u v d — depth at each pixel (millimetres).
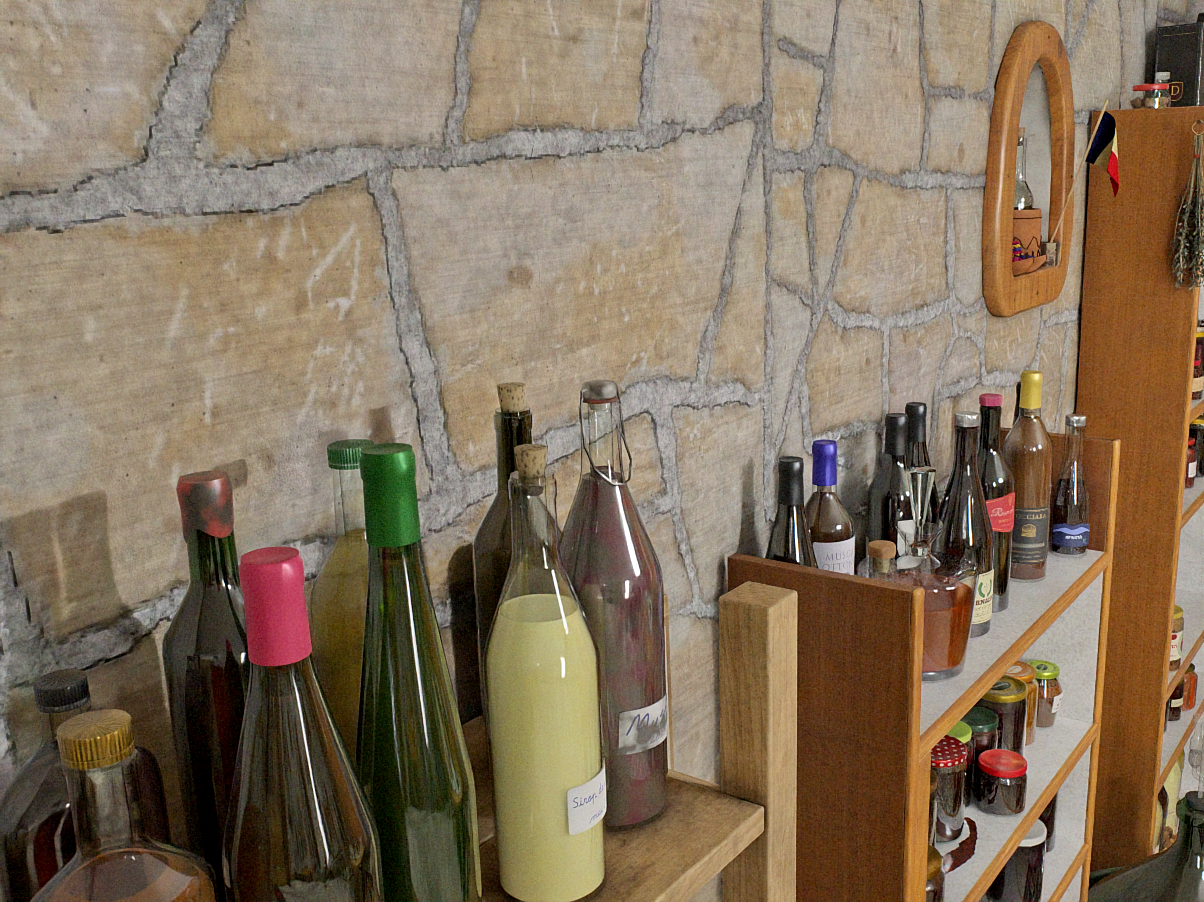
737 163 1353
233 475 853
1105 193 2427
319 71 873
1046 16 2147
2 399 712
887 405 1769
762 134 1393
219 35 804
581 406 829
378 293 946
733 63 1323
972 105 1906
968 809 1764
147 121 770
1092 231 2458
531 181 1076
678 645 1369
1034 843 1852
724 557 1431
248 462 862
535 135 1071
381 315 951
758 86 1374
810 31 1451
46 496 741
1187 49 2635
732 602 888
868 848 1374
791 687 913
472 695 1090
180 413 812
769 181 1416
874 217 1658
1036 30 2027
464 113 1001
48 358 732
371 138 923
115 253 760
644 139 1204
